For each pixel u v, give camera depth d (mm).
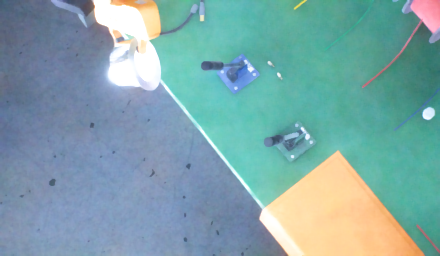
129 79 1854
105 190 2895
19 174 2909
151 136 2943
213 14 2200
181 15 2199
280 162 2100
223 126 2123
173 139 2940
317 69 2161
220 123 2125
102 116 2961
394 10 2203
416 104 2137
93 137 2942
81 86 2989
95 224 2865
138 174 2909
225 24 2193
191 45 2178
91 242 2849
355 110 2134
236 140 2114
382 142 2112
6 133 2946
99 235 2855
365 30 2188
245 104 2138
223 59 2168
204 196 2889
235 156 2104
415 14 2200
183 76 2157
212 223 2865
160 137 2942
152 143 2936
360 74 2158
